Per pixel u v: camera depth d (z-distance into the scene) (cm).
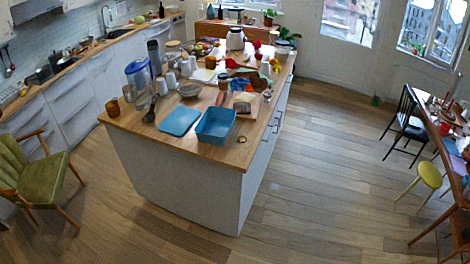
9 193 85.7
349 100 293.2
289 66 158.7
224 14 320.7
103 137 228.8
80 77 194.6
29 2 117.7
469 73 190.1
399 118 189.5
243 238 150.2
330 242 143.1
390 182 181.6
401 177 184.9
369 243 137.2
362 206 164.8
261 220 161.7
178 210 148.2
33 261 107.3
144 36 272.0
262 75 142.9
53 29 178.9
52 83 159.6
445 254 109.2
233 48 178.7
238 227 129.4
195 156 94.0
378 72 277.8
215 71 143.8
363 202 167.9
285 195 178.9
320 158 209.9
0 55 122.4
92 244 134.3
